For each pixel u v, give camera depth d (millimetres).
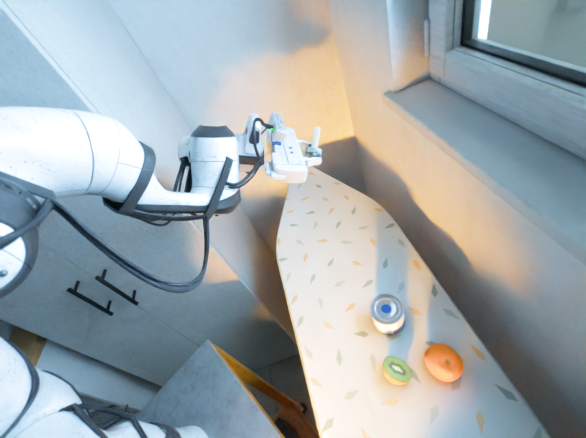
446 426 550
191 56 1026
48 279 834
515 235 540
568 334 511
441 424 554
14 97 530
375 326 706
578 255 391
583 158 458
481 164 525
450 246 839
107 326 1036
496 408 542
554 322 534
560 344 543
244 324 1218
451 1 575
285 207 1119
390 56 723
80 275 849
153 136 799
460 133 596
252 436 621
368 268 825
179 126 1055
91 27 708
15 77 511
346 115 1296
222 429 650
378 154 1139
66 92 542
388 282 777
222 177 556
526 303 594
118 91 708
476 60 573
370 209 966
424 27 655
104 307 912
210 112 1167
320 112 1262
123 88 741
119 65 774
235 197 592
